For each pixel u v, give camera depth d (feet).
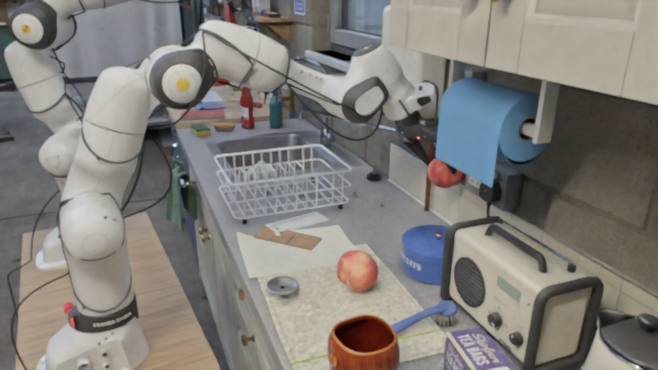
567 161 3.431
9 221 11.759
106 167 3.161
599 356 2.147
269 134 7.538
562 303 2.811
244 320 4.964
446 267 3.498
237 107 9.206
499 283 3.040
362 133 6.400
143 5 15.930
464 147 3.249
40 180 14.180
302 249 4.300
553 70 2.149
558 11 2.120
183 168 7.330
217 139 7.285
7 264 9.978
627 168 3.024
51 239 4.942
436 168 4.272
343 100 3.690
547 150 3.583
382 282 3.807
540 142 2.879
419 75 4.436
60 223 3.196
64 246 3.160
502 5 2.380
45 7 4.202
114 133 3.114
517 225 3.920
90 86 26.905
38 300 4.434
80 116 4.802
